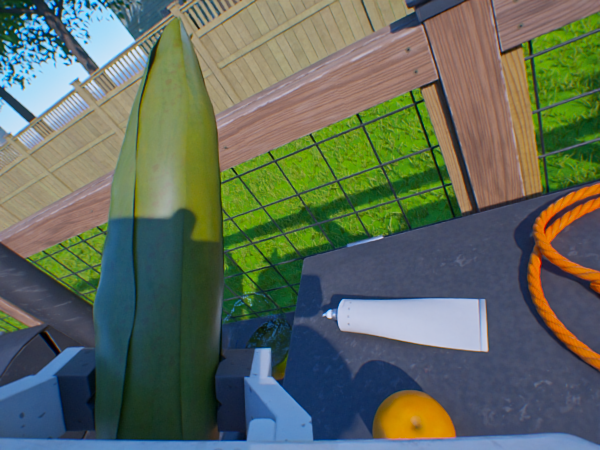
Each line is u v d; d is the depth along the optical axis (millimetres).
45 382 90
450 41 509
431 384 360
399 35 517
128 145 96
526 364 329
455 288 421
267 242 3152
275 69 5139
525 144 619
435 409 295
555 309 349
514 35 492
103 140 6501
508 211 458
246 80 5317
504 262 412
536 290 360
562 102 582
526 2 463
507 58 527
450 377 356
